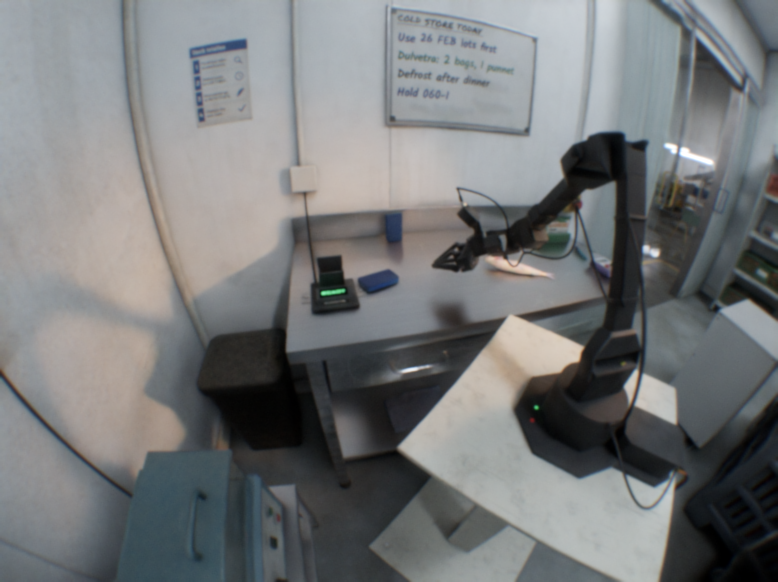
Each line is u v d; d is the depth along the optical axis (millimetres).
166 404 802
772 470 397
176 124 760
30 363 308
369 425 1141
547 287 800
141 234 784
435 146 1028
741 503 478
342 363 660
